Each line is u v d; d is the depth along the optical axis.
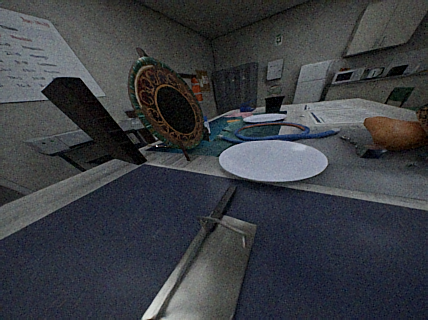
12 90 1.133
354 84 2.598
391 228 0.121
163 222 0.164
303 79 2.796
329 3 2.323
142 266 0.122
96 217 0.189
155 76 0.243
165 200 0.201
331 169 0.212
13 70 1.119
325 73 2.598
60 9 1.269
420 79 2.246
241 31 3.022
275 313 0.085
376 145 0.223
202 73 3.328
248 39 3.075
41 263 0.138
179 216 0.169
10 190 2.040
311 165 0.214
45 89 0.252
